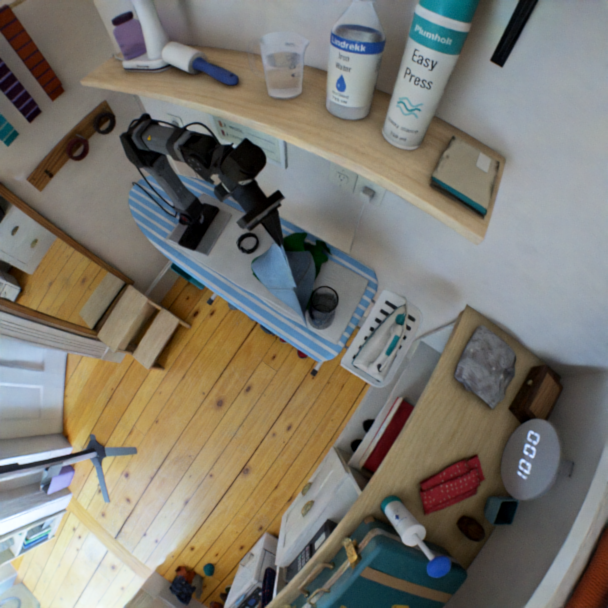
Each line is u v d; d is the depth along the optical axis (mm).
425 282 896
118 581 1173
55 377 1501
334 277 882
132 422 1550
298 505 1249
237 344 1703
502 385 737
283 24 366
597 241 344
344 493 952
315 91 406
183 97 410
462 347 796
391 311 868
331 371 1659
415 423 735
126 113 816
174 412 1579
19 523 853
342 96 338
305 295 777
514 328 760
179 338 1711
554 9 135
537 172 349
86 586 1115
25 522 905
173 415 1573
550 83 216
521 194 409
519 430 666
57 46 413
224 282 880
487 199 326
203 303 1777
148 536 1322
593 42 133
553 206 374
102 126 761
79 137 693
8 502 848
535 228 443
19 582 1006
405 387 1179
